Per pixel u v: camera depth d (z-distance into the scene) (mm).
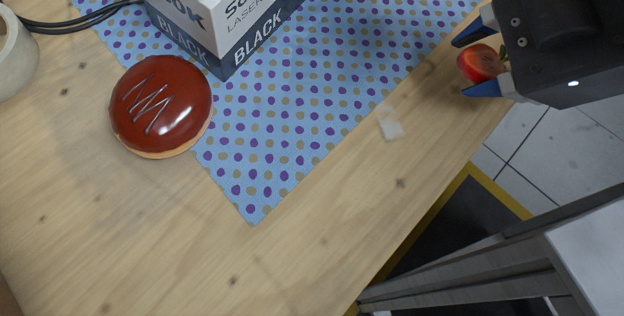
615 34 241
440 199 1176
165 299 324
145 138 353
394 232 349
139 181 373
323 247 343
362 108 409
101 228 353
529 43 280
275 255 340
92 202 364
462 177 1207
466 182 1199
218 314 319
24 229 353
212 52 385
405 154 385
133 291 328
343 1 481
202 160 382
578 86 260
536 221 878
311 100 414
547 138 1272
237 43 396
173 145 358
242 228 352
